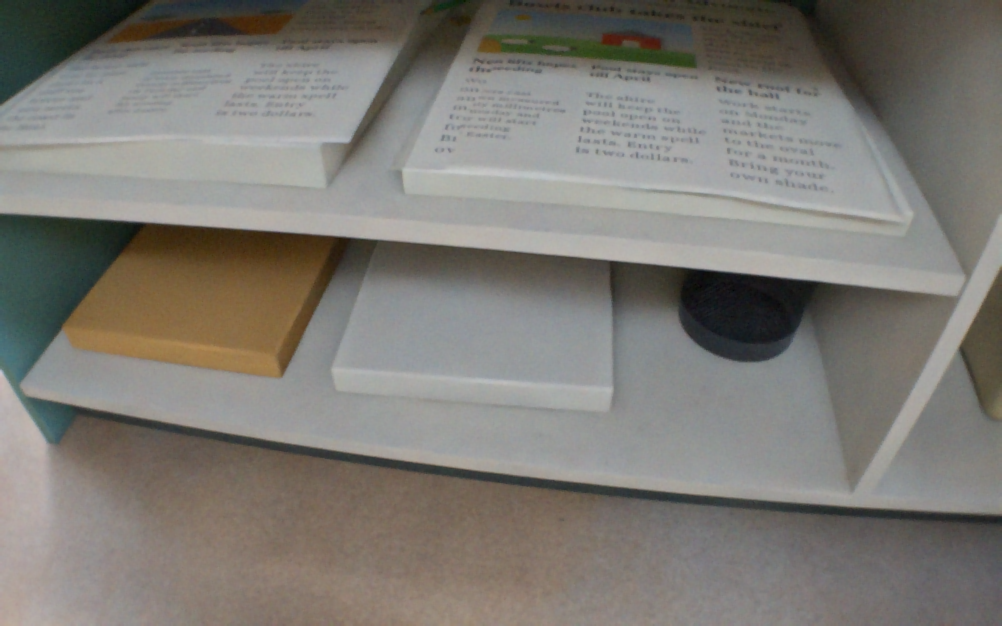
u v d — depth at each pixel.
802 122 0.546
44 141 0.522
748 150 0.508
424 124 0.542
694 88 0.589
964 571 0.636
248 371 0.716
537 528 0.705
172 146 0.512
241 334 0.716
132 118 0.542
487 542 0.694
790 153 0.507
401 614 0.636
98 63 0.645
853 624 0.607
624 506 0.722
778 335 0.747
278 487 0.744
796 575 0.651
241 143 0.501
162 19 0.735
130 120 0.539
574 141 0.518
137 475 0.752
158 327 0.726
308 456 0.776
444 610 0.639
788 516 0.703
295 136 0.503
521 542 0.694
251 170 0.514
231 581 0.659
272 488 0.743
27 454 0.769
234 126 0.519
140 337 0.715
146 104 0.561
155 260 0.815
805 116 0.555
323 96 0.553
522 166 0.491
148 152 0.520
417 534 0.702
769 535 0.687
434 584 0.660
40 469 0.753
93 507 0.718
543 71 0.615
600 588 0.653
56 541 0.683
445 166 0.494
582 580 0.660
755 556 0.670
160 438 0.793
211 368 0.724
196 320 0.733
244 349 0.700
